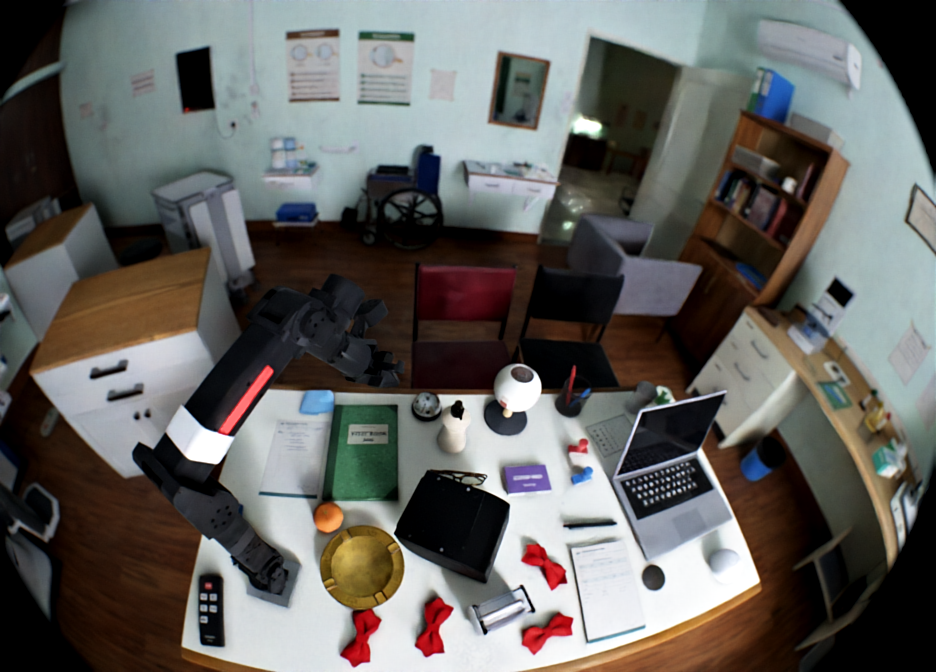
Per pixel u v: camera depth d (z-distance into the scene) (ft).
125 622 2.234
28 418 3.767
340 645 1.512
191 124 7.730
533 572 1.996
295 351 1.285
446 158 9.439
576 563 2.029
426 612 1.725
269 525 2.017
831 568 2.801
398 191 8.913
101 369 2.826
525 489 2.436
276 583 1.524
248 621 1.493
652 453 2.526
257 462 2.362
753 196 5.689
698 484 2.502
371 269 9.103
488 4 6.712
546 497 2.442
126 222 9.243
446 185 9.989
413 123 8.700
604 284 4.582
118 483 3.739
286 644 1.444
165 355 3.215
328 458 2.444
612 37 7.218
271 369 1.170
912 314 2.492
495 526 1.851
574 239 8.184
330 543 1.944
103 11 4.255
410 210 10.030
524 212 10.757
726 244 7.292
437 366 4.498
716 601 1.725
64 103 5.716
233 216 6.154
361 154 9.136
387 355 1.704
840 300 3.778
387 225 9.569
